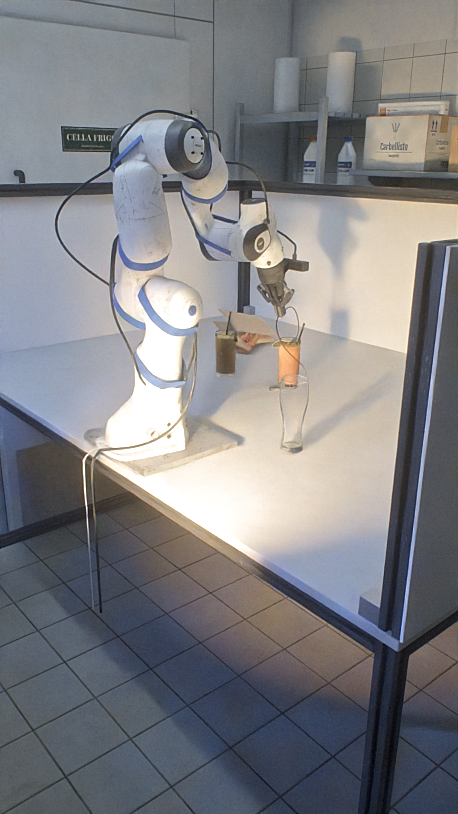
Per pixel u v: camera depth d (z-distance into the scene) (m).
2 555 2.845
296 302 2.824
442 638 2.387
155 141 1.400
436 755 1.920
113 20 2.659
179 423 1.596
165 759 1.896
